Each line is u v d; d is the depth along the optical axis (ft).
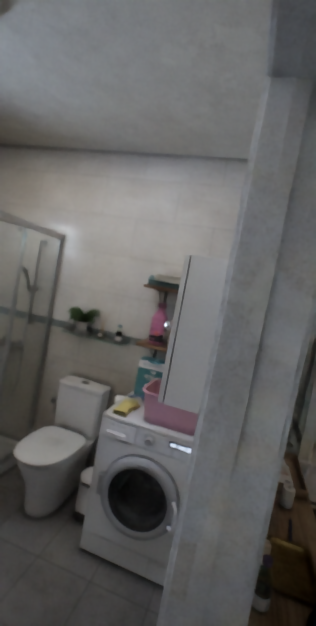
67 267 8.012
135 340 7.515
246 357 1.861
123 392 7.616
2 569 5.149
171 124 5.921
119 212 7.595
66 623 4.532
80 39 4.196
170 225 7.244
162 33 3.849
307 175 1.795
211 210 6.977
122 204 7.571
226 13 3.423
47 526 6.169
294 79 1.808
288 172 1.786
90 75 4.912
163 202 7.284
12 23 4.134
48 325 8.136
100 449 5.617
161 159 7.287
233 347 1.920
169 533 5.274
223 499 1.908
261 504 1.884
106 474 5.437
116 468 5.365
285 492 3.978
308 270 1.798
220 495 1.913
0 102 6.280
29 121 6.881
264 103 1.906
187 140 6.427
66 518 6.456
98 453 5.629
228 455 1.897
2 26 4.220
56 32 4.150
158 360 6.838
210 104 5.088
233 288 1.917
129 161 7.509
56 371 8.136
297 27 1.492
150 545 5.371
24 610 4.601
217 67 4.246
